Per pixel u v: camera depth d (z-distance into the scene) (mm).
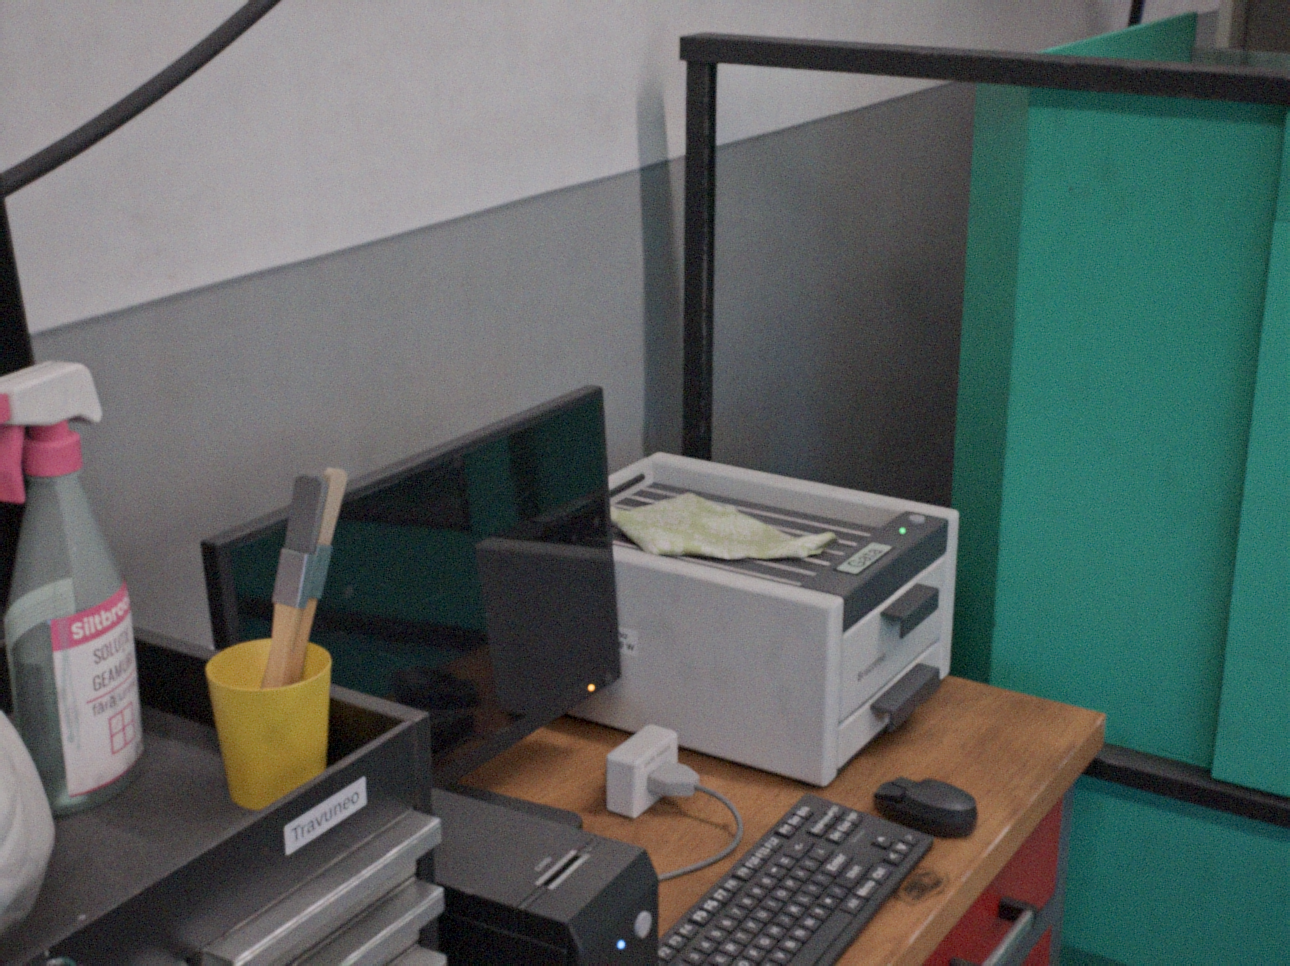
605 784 1839
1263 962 2085
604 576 1817
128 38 1495
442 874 1339
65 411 1093
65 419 1095
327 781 1083
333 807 1091
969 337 2153
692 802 1805
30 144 1430
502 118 1943
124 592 1147
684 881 1669
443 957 1183
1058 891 2023
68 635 1101
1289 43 2754
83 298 1501
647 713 1908
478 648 1663
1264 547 1917
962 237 3094
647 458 2164
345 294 1777
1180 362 1945
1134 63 1859
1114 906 2165
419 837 1137
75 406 1102
